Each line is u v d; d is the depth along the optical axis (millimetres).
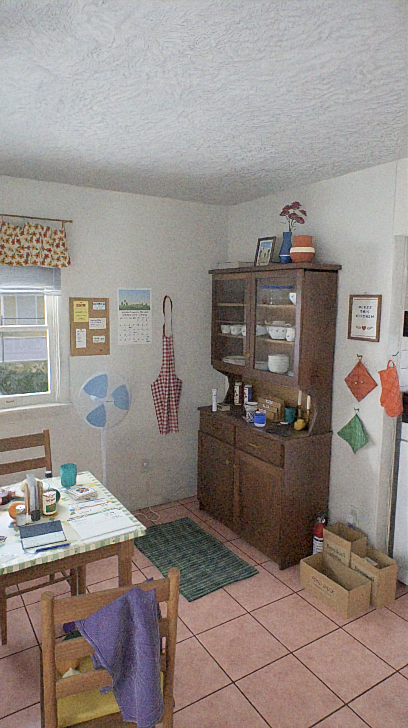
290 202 3290
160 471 3872
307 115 1962
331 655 2260
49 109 1930
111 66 1560
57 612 1221
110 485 3647
